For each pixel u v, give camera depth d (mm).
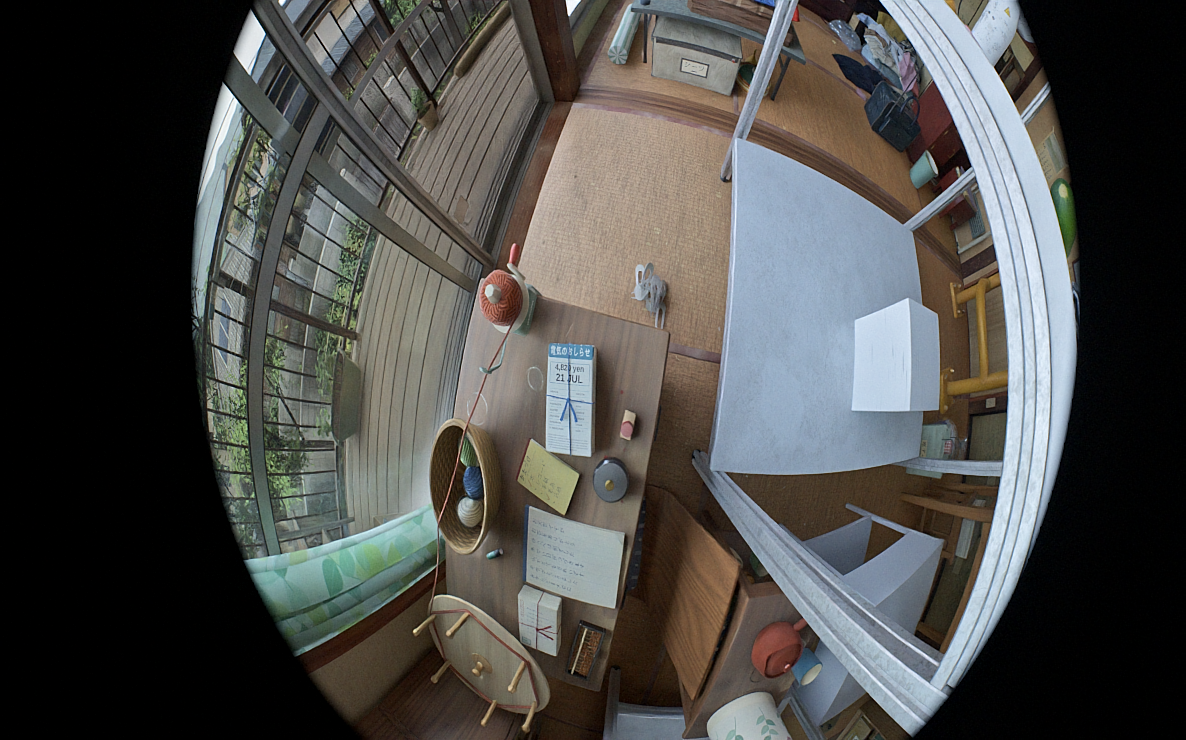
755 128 1110
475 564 409
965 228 878
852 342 641
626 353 533
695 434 814
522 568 418
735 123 1109
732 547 590
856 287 682
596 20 1343
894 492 675
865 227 735
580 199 1013
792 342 648
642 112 1118
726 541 597
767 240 717
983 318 465
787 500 739
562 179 1037
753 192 755
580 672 330
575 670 333
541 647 326
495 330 545
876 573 277
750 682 241
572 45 961
